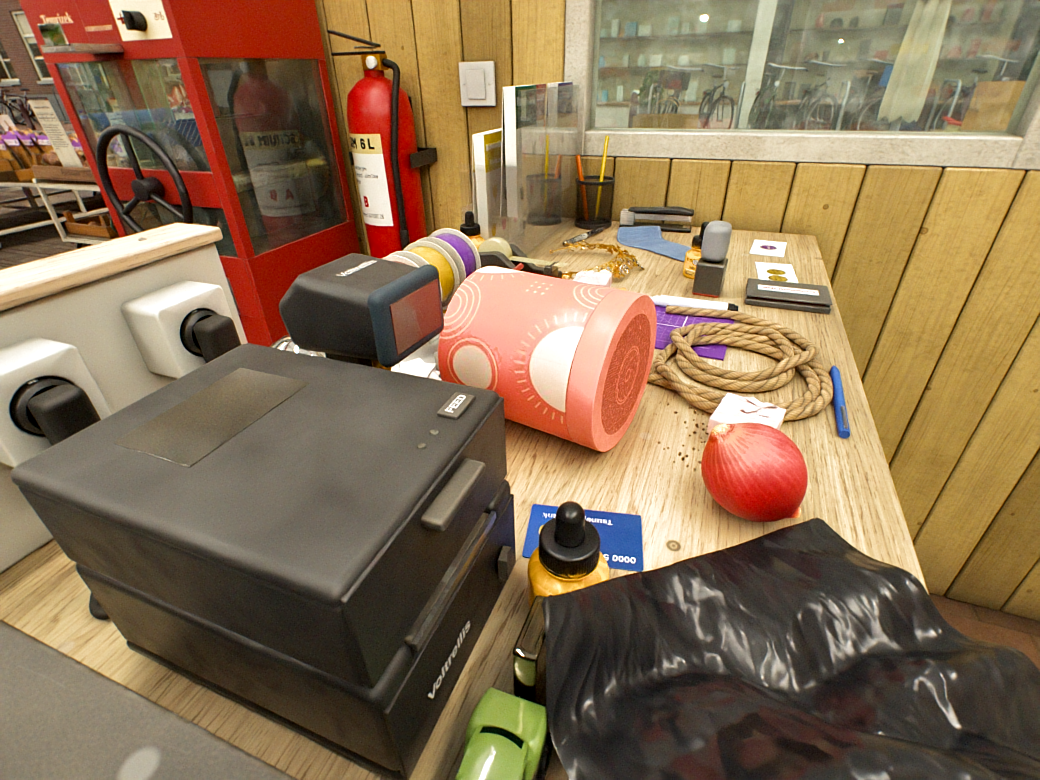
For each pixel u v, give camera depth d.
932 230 0.990
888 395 1.171
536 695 0.261
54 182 4.058
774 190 1.054
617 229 1.118
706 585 0.331
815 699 0.275
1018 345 1.031
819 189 1.024
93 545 0.241
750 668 0.292
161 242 0.425
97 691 0.189
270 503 0.214
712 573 0.339
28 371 0.325
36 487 0.232
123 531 0.217
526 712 0.250
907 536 0.378
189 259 0.452
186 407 0.278
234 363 0.320
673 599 0.331
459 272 0.685
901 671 0.271
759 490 0.353
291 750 0.266
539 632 0.258
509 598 0.340
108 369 0.406
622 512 0.404
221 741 0.174
